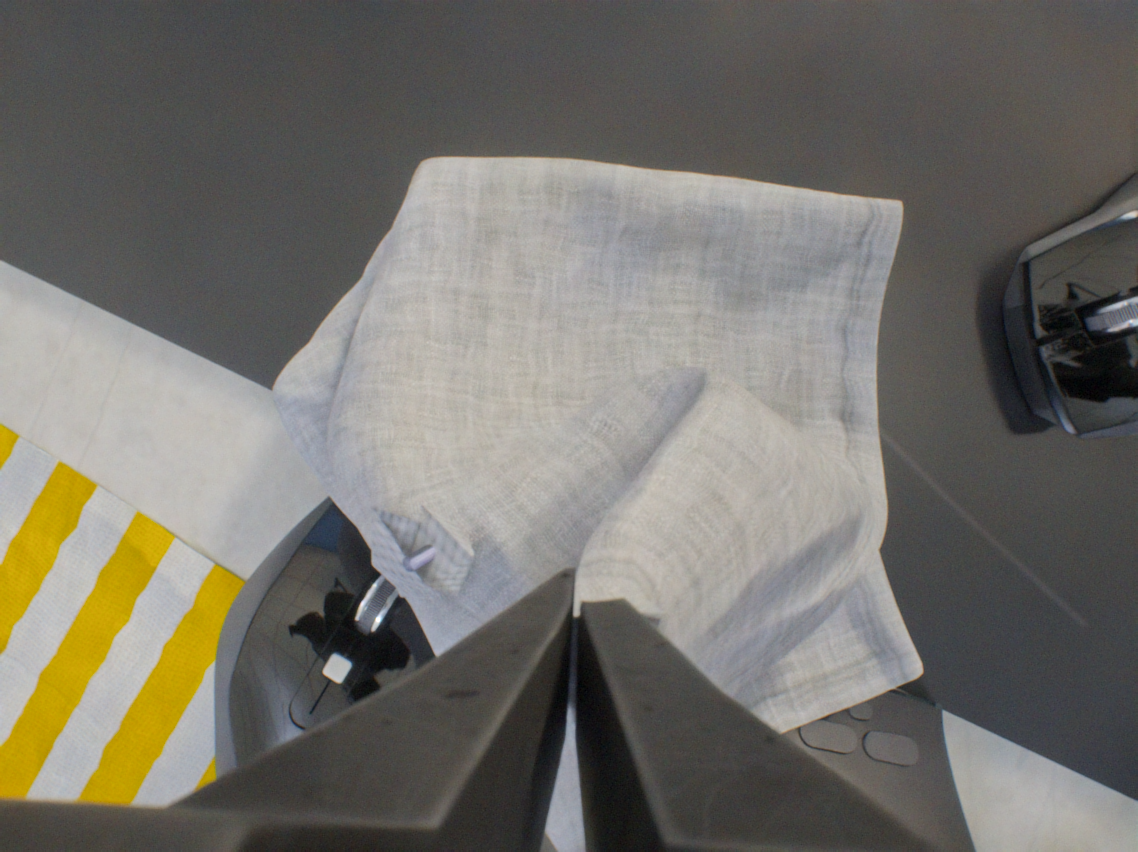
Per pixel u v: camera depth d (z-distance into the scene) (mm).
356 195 226
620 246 207
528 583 140
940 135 216
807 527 135
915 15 217
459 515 134
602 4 222
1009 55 215
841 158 217
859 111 217
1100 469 212
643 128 221
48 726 233
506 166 205
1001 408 214
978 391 214
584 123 222
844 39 218
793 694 202
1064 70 214
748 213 206
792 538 130
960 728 217
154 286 230
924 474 215
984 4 215
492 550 135
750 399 135
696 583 105
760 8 219
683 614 103
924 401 215
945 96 216
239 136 229
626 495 103
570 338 204
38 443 235
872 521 179
